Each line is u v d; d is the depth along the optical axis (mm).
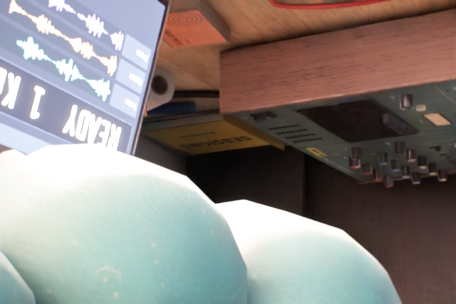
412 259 1725
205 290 80
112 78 1019
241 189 1789
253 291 89
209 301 80
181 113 1531
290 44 1257
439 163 1539
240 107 1271
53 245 77
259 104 1260
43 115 930
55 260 77
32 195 81
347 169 1573
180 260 79
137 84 1061
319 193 1816
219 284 81
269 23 1236
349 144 1434
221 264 81
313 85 1232
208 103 1541
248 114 1295
